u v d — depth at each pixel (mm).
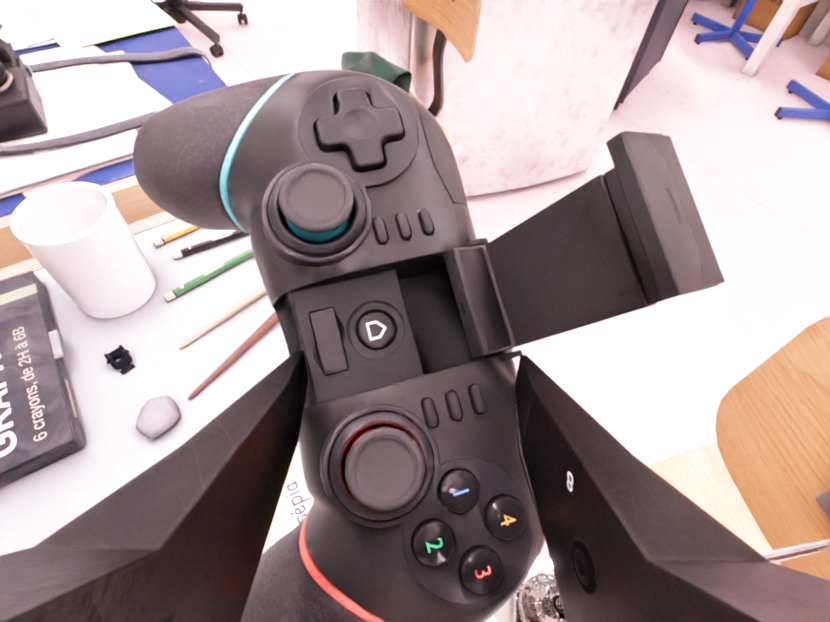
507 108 1442
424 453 106
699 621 54
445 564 104
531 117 1497
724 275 1591
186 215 139
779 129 2164
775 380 370
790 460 362
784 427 364
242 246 504
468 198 1737
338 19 2525
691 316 1476
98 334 429
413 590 103
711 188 1869
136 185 553
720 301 1521
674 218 74
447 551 103
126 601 57
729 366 1375
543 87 1424
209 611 78
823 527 342
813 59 2623
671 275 71
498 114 1450
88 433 376
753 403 392
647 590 63
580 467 81
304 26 2451
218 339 434
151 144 130
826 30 2651
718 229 1727
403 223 117
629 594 68
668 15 1972
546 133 1572
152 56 710
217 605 80
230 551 83
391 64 1214
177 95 664
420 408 110
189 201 133
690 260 73
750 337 1443
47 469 358
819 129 2188
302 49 2308
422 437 107
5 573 53
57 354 394
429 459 106
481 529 107
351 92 120
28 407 365
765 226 1755
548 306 106
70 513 341
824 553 344
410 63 1322
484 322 114
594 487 76
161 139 129
